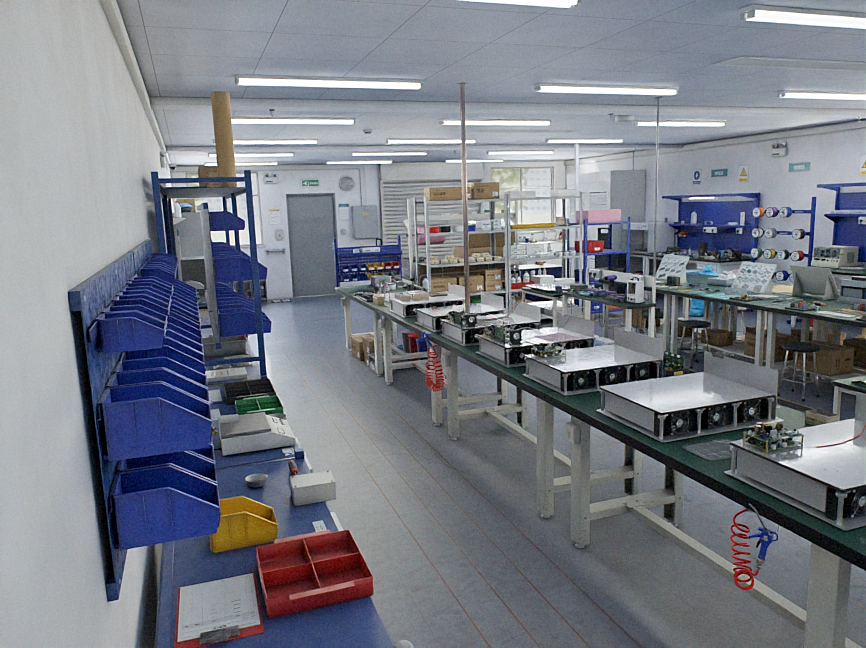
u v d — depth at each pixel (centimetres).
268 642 173.8
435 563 342.0
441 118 703.8
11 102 100.3
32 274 103.2
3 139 93.8
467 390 654.9
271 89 498.8
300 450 301.1
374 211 1391.0
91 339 134.2
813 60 458.2
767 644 271.9
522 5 306.7
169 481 156.6
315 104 551.6
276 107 546.3
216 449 307.3
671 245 1216.4
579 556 343.9
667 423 282.4
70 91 157.7
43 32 131.0
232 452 306.3
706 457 259.4
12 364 87.6
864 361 611.0
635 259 1300.8
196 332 255.0
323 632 177.1
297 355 837.6
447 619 295.6
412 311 609.4
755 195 1026.8
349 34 347.5
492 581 324.0
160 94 503.5
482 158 1372.1
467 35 358.2
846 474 210.0
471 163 1442.9
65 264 130.8
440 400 548.0
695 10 325.1
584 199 1345.0
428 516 393.7
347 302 840.9
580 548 351.7
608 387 315.6
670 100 630.0
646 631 282.7
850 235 889.1
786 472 220.2
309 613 185.7
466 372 724.5
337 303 1277.8
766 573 322.6
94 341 141.5
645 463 460.6
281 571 198.7
